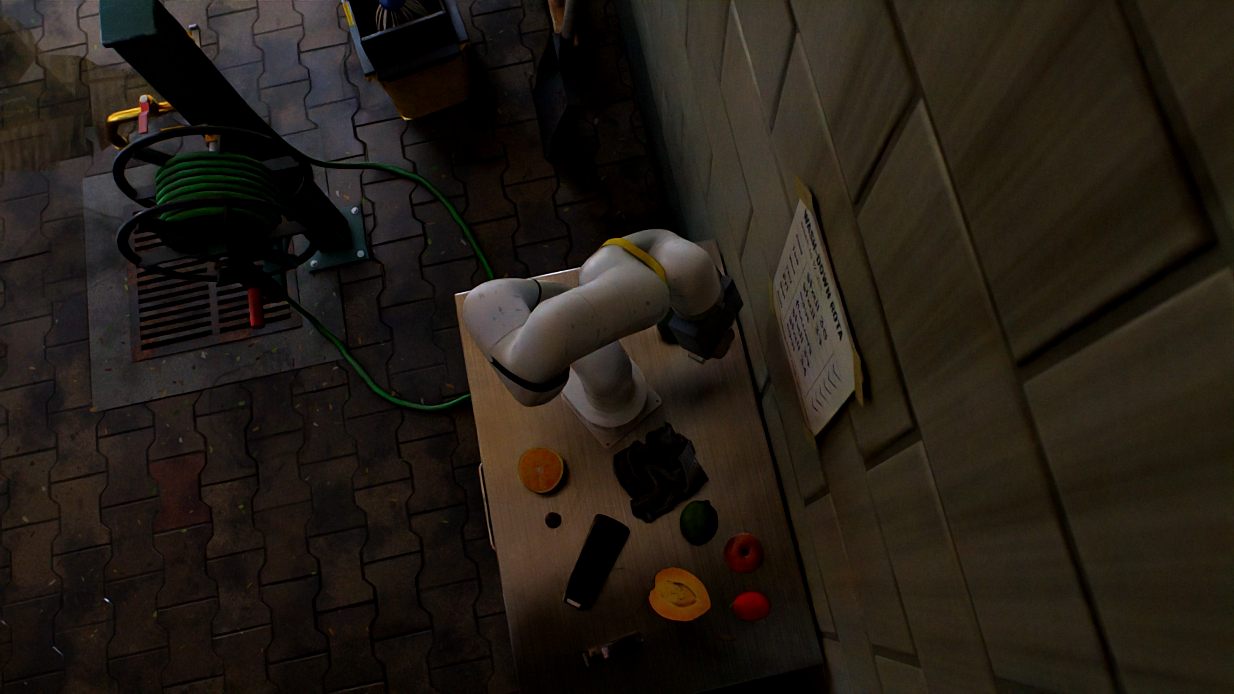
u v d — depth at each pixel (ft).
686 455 4.604
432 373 7.891
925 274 2.032
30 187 8.551
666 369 4.900
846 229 2.567
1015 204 1.540
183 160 5.473
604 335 3.290
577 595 4.471
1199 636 1.270
